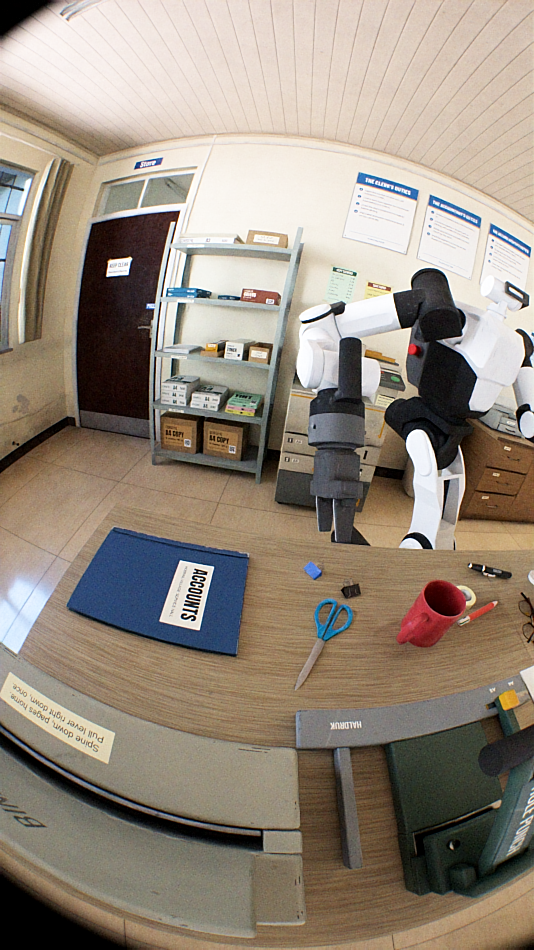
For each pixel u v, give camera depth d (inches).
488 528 86.03
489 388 26.78
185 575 17.18
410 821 4.74
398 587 20.93
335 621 17.21
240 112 36.15
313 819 5.33
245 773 5.30
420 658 15.12
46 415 71.04
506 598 20.64
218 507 70.29
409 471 93.46
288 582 19.54
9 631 20.31
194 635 13.44
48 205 30.92
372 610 18.53
